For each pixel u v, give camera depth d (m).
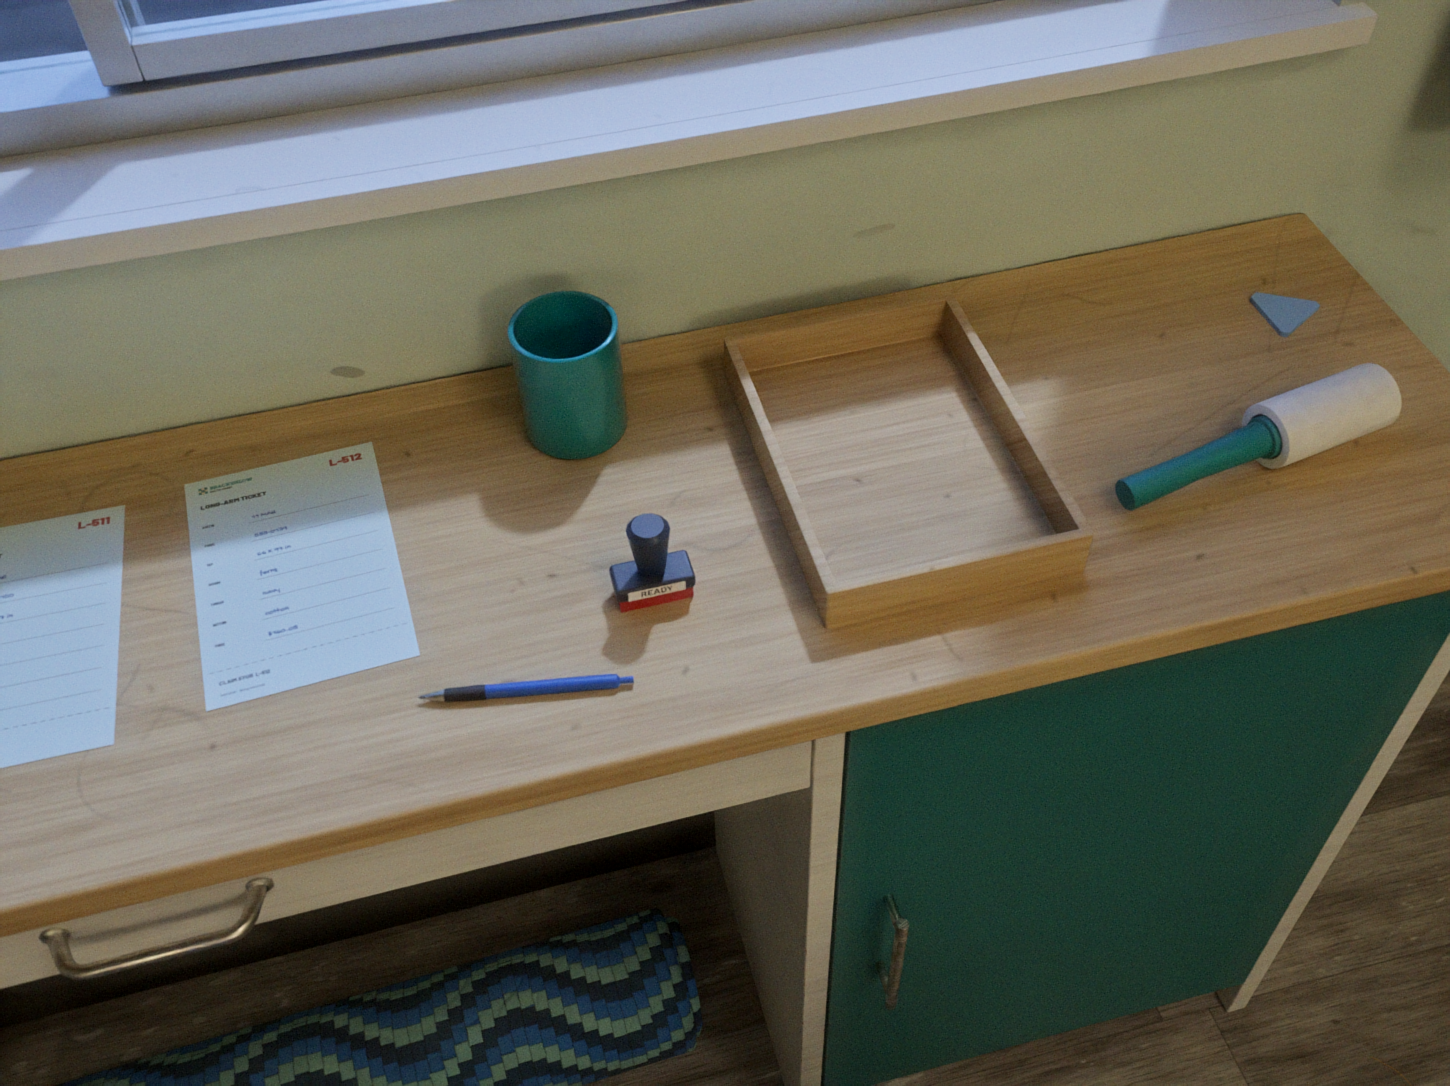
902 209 1.146
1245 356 1.136
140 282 1.017
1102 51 1.080
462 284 1.088
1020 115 1.109
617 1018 1.547
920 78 1.062
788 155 1.079
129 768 0.906
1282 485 1.043
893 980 1.240
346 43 1.030
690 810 1.019
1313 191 1.251
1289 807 1.282
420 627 0.974
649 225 1.093
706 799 1.013
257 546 1.026
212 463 1.084
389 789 0.890
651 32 1.075
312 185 0.990
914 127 1.091
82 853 0.867
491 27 1.049
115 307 1.027
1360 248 1.320
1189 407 1.099
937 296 1.132
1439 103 1.214
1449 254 1.358
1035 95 1.071
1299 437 1.020
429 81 1.058
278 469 1.077
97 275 1.004
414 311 1.095
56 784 0.899
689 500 1.047
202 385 1.095
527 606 0.984
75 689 0.946
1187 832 1.266
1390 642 1.103
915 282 1.207
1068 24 1.107
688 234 1.109
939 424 1.085
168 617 0.986
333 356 1.107
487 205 1.043
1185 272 1.207
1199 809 1.237
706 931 1.745
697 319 1.174
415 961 1.729
